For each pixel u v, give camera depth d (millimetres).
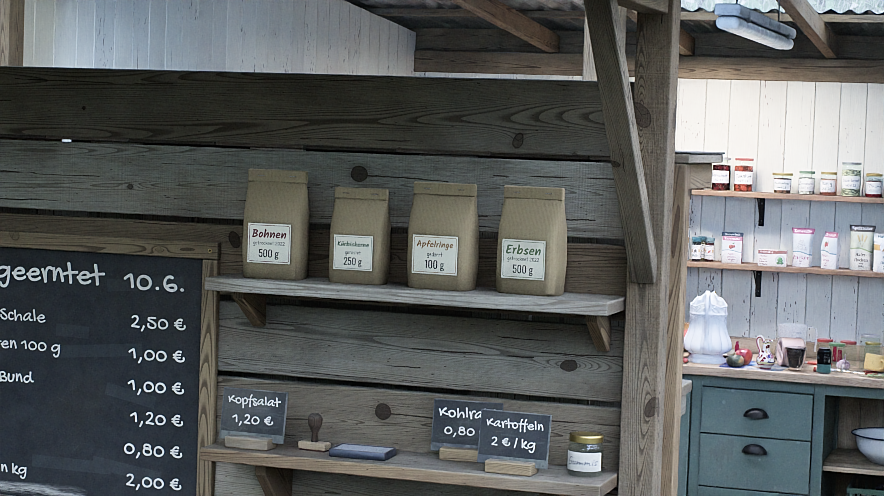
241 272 3294
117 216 3463
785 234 8167
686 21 8048
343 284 3116
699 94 8259
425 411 3209
